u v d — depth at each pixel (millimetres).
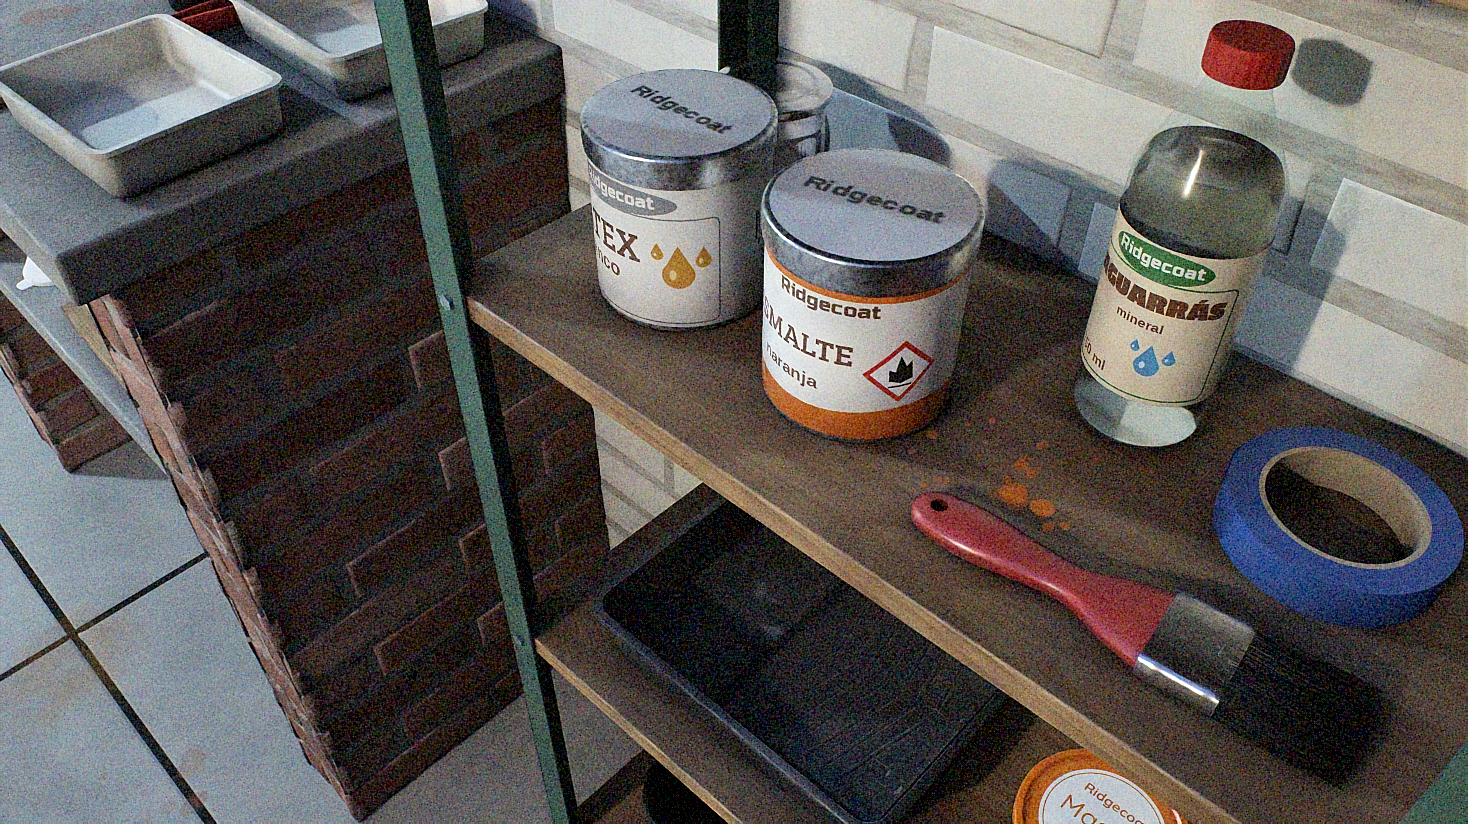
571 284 710
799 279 548
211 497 955
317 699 1181
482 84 949
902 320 547
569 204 1113
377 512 1117
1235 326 549
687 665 921
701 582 986
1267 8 558
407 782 1382
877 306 540
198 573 1628
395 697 1279
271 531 1023
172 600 1590
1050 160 697
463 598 1286
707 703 829
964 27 692
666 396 631
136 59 940
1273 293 635
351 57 883
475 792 1375
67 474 1775
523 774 1395
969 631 512
